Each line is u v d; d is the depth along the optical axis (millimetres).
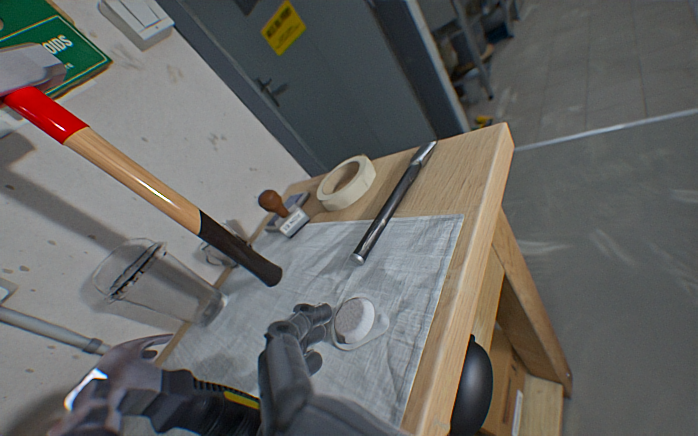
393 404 178
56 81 248
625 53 1445
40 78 228
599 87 1397
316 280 324
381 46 1168
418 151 358
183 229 505
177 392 149
